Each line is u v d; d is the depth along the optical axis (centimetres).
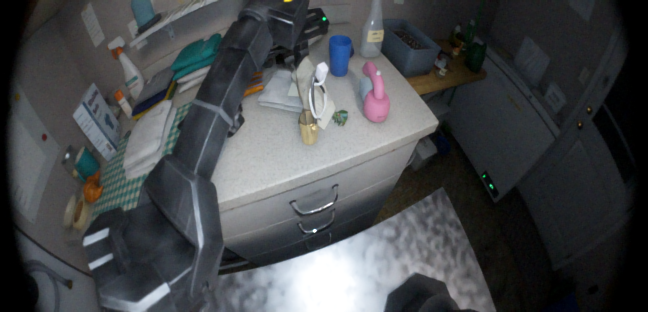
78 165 22.6
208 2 42.4
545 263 66.4
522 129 77.1
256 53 14.9
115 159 35.2
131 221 8.4
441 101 133.8
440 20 97.5
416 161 125.9
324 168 36.4
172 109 44.6
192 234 9.1
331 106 44.1
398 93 49.5
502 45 109.1
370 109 40.5
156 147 33.8
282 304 31.3
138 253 6.8
